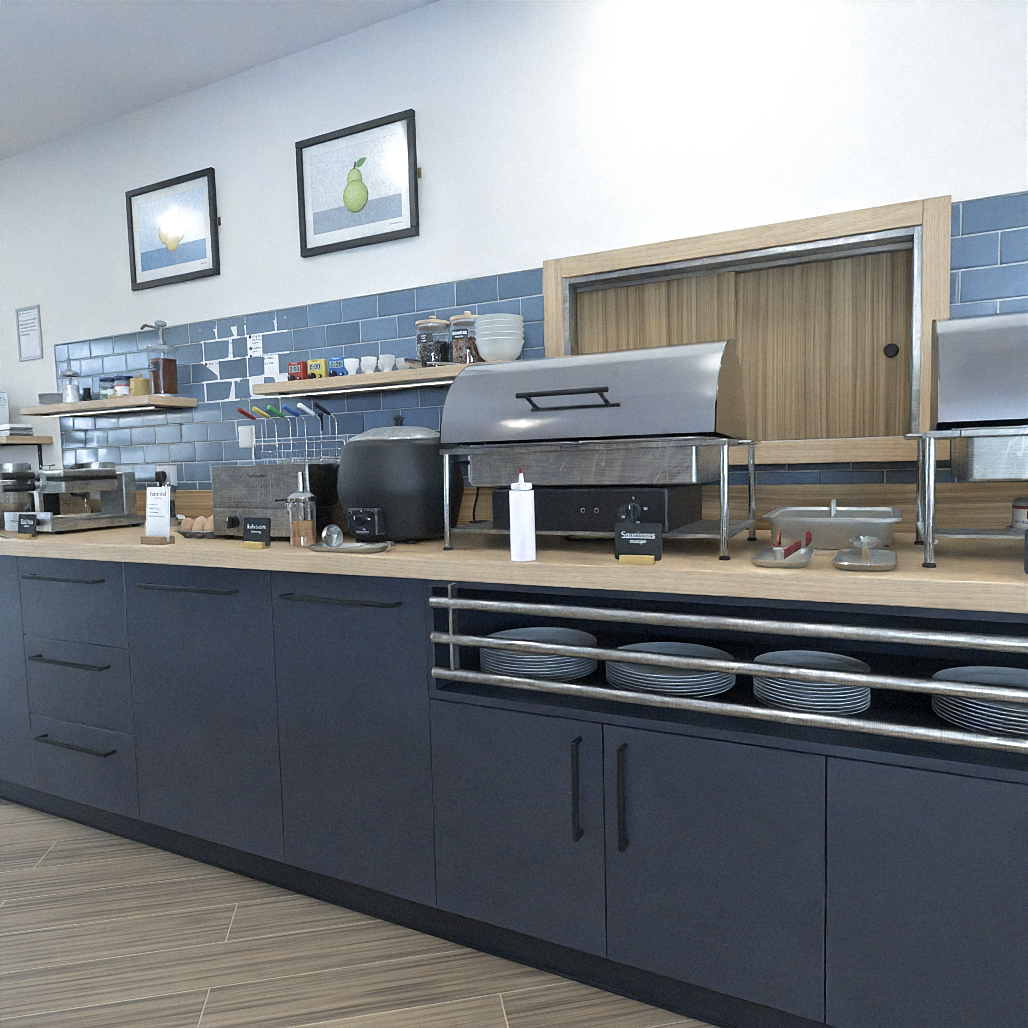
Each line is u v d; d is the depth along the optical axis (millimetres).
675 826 1373
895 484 1791
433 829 1628
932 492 1243
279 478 1961
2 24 2329
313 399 2611
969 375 1194
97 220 3066
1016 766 1133
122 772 2111
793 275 1952
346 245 2475
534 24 2136
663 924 1399
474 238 2278
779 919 1299
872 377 1887
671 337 2087
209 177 2733
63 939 1735
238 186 2699
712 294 2027
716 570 1282
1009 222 1659
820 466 1877
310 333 2594
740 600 1287
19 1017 1490
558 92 2119
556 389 1540
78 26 2350
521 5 2149
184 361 2890
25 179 3261
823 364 1936
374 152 2406
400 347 2428
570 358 1612
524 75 2162
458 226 2300
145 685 2034
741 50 1889
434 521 1836
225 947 1690
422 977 1573
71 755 2216
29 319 3320
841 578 1190
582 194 2111
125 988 1565
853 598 1184
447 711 1585
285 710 1801
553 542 1786
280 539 2048
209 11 2292
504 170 2215
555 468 1569
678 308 2072
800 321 1953
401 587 1614
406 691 1630
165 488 2001
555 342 2171
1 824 2315
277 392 2418
